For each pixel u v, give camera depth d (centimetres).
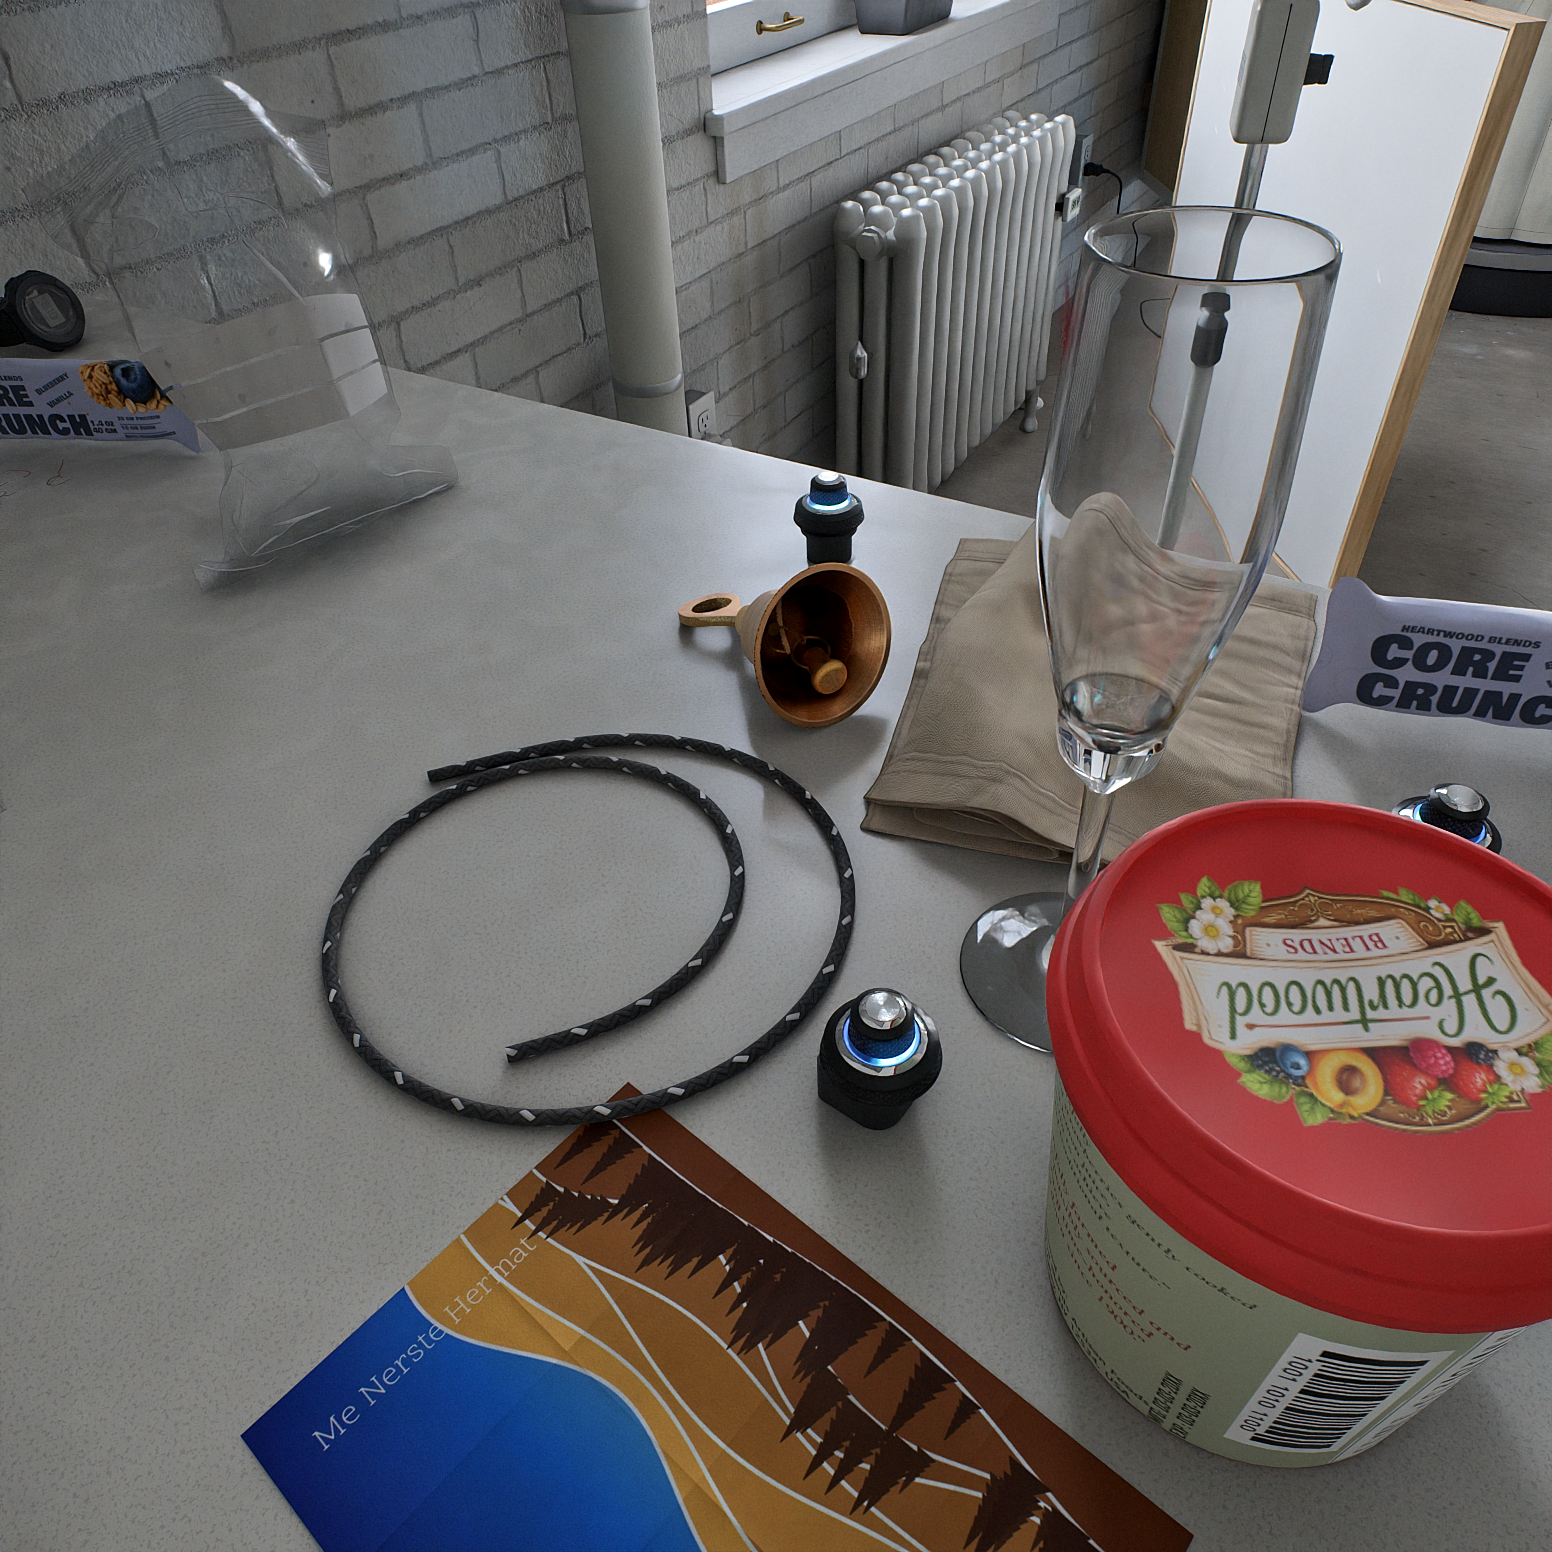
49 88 94.2
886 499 60.4
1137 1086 20.3
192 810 44.0
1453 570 218.9
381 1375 28.0
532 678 49.6
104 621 54.4
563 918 39.0
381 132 122.0
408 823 42.4
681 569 55.9
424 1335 28.7
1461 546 225.3
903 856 40.6
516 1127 33.0
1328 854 24.6
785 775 43.4
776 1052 34.6
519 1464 26.4
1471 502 238.0
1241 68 128.1
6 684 50.8
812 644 48.4
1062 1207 25.9
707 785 43.9
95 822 43.7
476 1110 33.0
